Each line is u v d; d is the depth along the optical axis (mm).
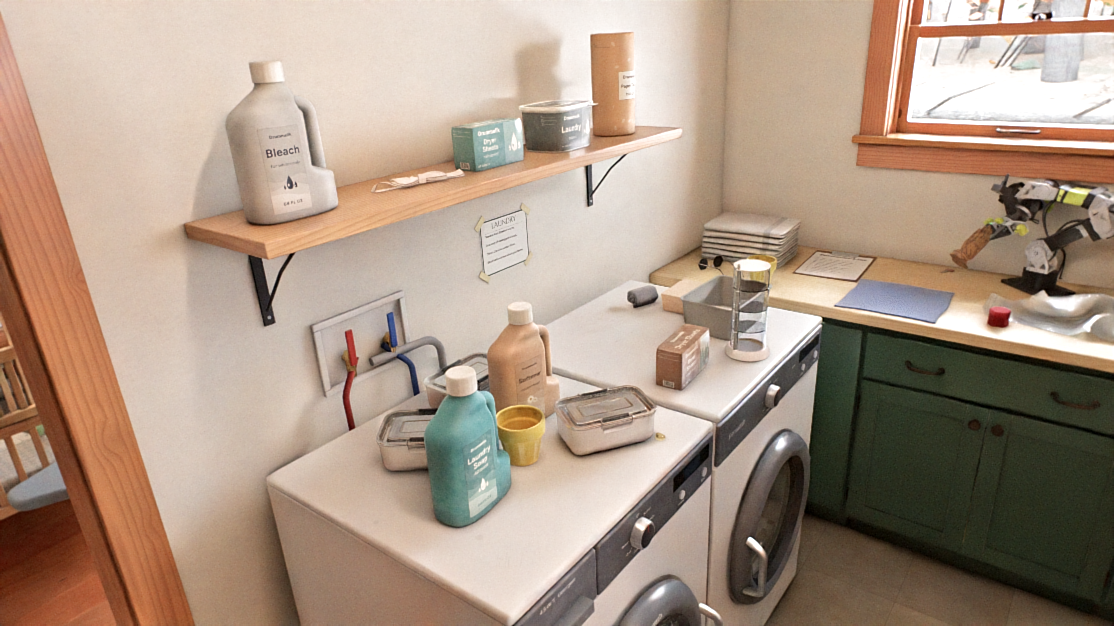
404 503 1343
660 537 1460
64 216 1134
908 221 2685
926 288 2427
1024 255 2490
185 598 1430
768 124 2888
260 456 1527
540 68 2001
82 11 1117
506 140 1692
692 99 2734
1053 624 2219
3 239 1078
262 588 1597
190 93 1269
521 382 1521
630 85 2018
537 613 1125
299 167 1261
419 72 1666
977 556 2313
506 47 1878
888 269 2638
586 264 2376
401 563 1217
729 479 1722
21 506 1583
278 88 1222
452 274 1883
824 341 2392
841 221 2838
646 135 2046
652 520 1403
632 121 2062
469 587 1132
